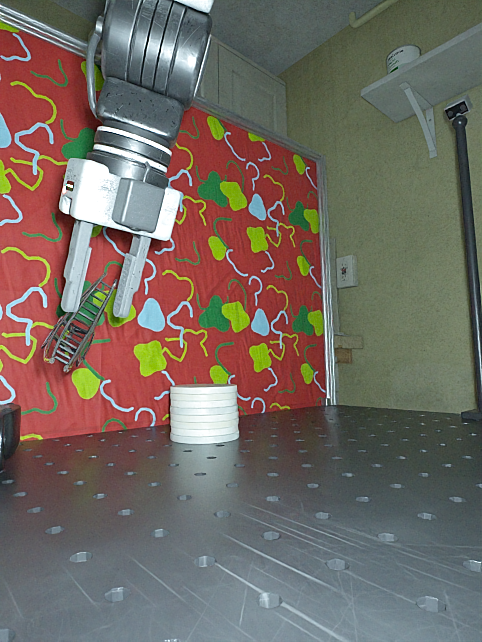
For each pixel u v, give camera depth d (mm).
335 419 775
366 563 218
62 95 687
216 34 1686
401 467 415
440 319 1314
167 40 299
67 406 646
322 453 488
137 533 264
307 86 1794
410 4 1448
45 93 669
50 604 185
